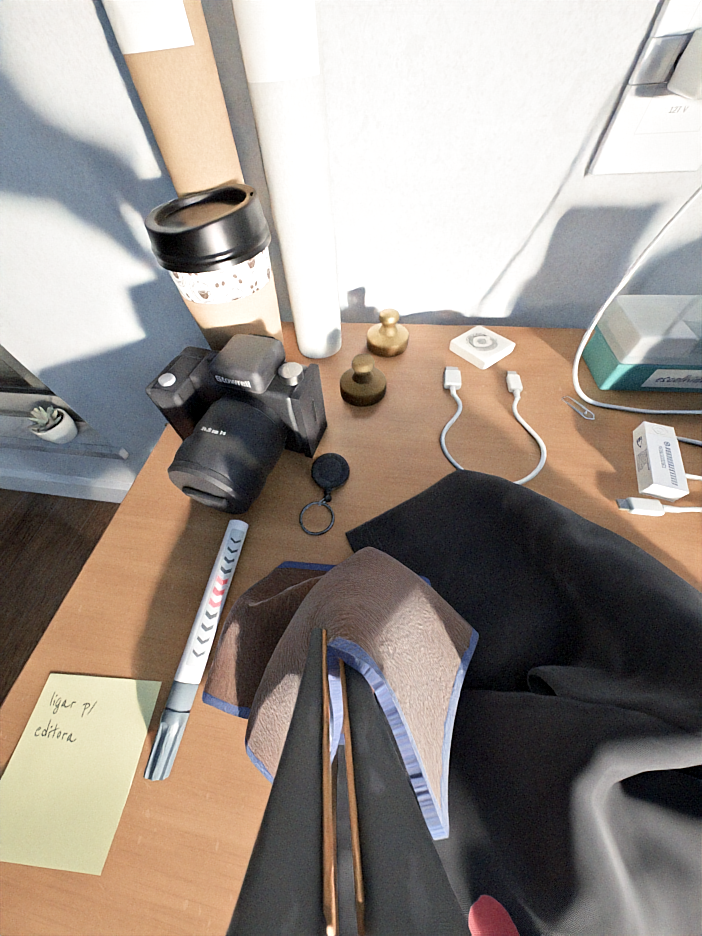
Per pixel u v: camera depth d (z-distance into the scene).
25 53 0.264
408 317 0.407
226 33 0.239
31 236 0.395
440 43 0.228
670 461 0.234
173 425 0.269
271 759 0.154
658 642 0.134
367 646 0.090
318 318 0.316
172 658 0.197
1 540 1.110
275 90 0.191
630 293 0.344
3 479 1.149
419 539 0.224
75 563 1.041
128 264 0.406
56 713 0.184
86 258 0.408
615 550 0.164
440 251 0.339
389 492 0.252
